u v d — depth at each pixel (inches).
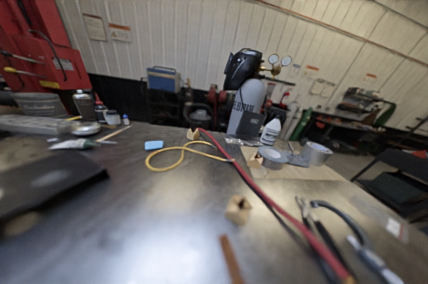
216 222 9.57
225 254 7.53
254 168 17.66
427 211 55.86
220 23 71.50
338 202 13.75
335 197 14.49
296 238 9.29
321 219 11.27
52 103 19.31
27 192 7.48
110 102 92.34
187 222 9.17
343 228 10.68
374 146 128.73
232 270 6.84
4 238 6.27
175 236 8.14
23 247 6.13
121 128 22.06
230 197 12.17
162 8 65.31
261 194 12.68
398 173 59.06
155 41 73.82
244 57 24.90
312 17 72.07
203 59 81.92
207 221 9.52
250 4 67.39
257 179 15.50
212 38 75.39
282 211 10.68
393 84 101.87
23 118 17.55
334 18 73.42
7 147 12.51
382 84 101.12
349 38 80.20
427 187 50.12
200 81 89.91
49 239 6.65
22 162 11.14
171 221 9.02
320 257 7.98
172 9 66.07
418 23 76.39
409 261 8.74
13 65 27.54
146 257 6.83
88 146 14.67
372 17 74.03
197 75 87.39
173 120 105.81
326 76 94.18
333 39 79.57
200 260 7.16
